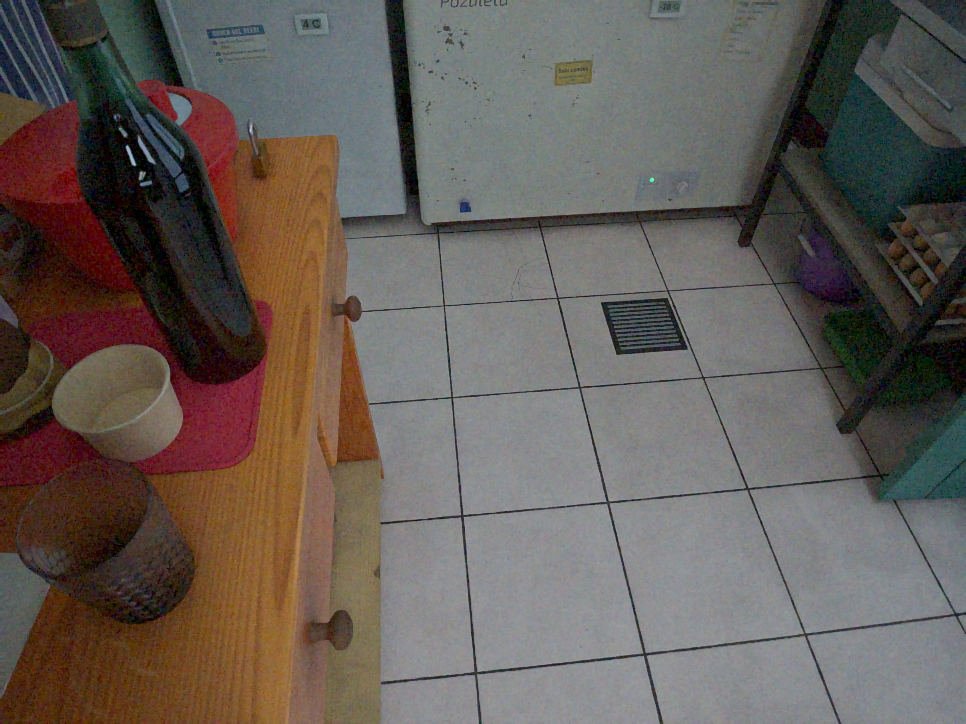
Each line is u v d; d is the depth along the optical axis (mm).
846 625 1288
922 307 1281
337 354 820
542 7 1563
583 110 1783
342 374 1202
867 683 1217
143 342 618
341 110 1783
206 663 434
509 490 1484
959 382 1697
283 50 1643
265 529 498
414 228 2094
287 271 688
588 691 1210
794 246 2052
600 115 1799
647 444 1567
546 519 1438
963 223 1367
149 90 616
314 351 616
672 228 2104
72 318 638
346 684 1132
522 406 1638
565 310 1858
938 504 1464
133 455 524
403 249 2026
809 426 1603
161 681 426
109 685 424
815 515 1446
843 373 1715
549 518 1440
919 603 1316
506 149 1851
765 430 1595
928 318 1272
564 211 2040
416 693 1205
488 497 1472
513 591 1333
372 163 1920
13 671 428
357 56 1675
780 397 1661
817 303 1886
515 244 2045
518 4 1552
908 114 1402
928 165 1388
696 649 1259
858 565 1370
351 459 1423
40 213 555
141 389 572
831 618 1298
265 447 546
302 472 531
